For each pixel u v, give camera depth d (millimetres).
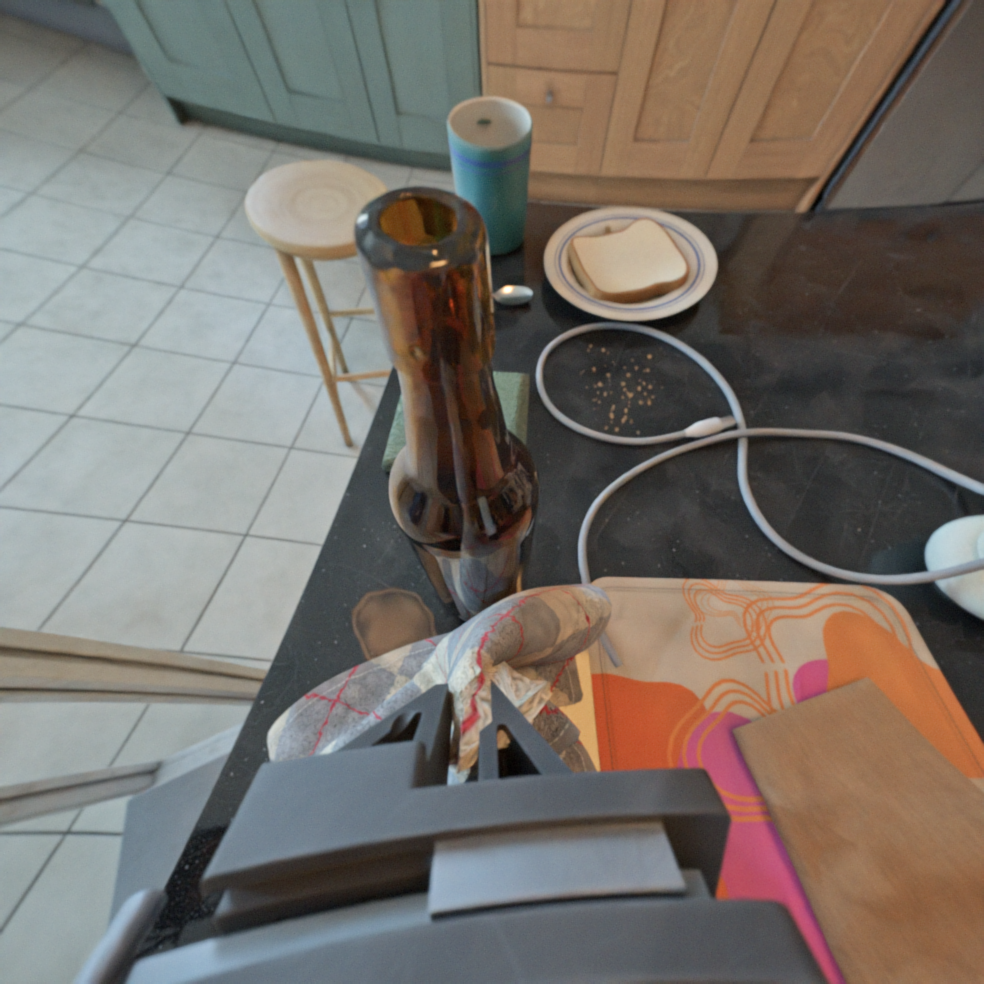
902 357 432
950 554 306
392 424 394
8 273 1805
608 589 321
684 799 80
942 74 1647
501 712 125
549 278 465
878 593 324
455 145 435
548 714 150
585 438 389
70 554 1298
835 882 239
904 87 1697
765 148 1887
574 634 203
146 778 910
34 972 940
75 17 2515
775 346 442
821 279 486
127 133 2261
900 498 362
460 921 67
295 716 269
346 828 78
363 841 76
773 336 449
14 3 2547
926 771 267
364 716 276
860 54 1697
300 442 1491
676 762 272
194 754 940
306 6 1896
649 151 1922
